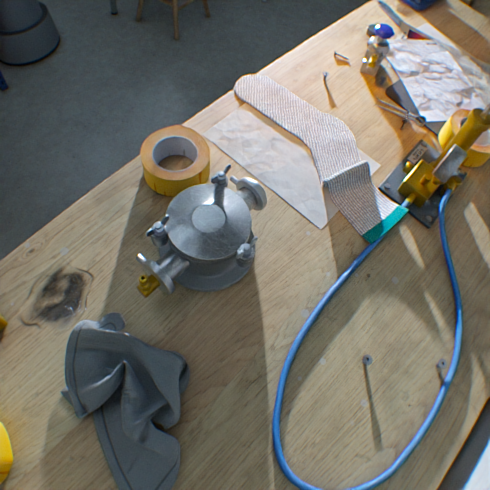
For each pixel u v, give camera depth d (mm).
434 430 561
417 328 633
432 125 842
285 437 544
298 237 690
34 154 1818
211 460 523
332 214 716
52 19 2092
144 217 682
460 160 615
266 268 659
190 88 2087
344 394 577
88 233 659
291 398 569
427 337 627
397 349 614
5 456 477
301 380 582
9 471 489
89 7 2370
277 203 717
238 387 570
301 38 2373
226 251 571
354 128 819
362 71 904
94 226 666
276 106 820
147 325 600
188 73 2140
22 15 1892
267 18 2441
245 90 834
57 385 548
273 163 756
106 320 587
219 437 537
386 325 631
